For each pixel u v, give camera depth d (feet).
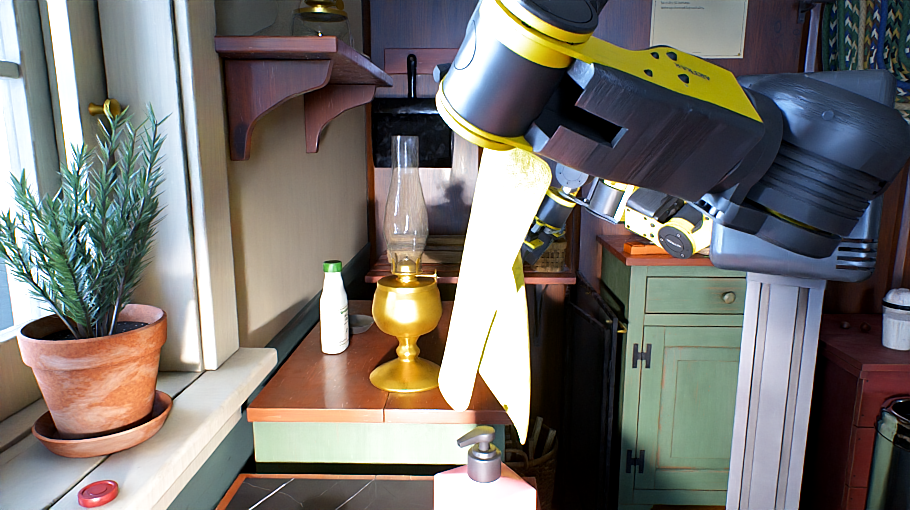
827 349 5.870
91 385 1.914
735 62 6.511
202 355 2.672
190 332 2.626
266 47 2.637
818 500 6.129
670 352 5.826
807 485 6.327
